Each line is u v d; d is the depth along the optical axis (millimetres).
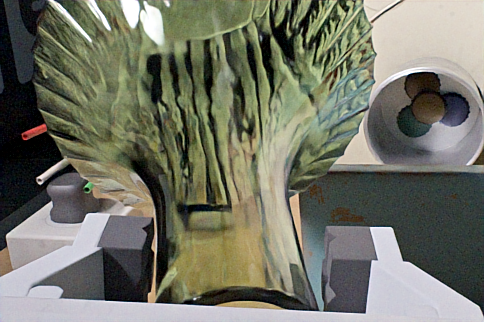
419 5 707
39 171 1137
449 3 699
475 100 716
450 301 142
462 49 709
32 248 615
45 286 141
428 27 711
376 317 124
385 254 159
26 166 1166
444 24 706
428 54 719
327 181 463
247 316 122
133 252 158
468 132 727
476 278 457
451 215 449
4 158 1219
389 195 455
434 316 137
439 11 704
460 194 443
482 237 448
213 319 121
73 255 153
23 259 621
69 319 119
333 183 463
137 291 162
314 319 122
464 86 714
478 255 452
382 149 704
